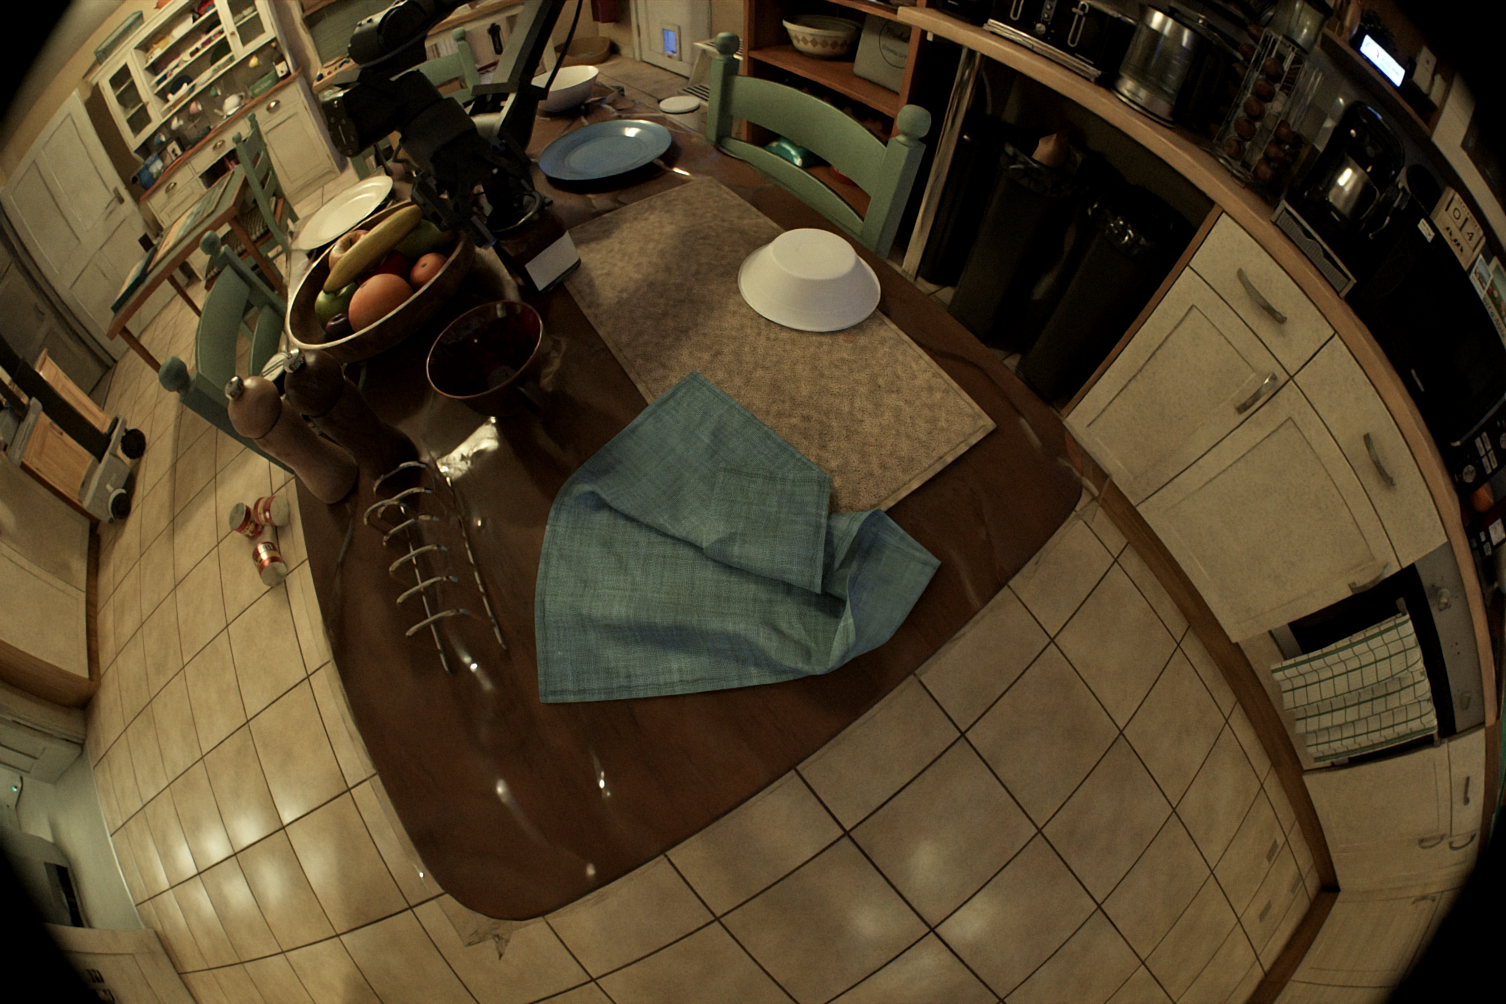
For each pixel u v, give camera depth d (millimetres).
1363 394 404
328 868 752
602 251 541
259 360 566
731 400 444
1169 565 1072
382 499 353
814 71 1294
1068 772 924
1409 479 336
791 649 333
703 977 737
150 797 662
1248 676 893
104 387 1561
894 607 358
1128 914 719
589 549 387
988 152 1092
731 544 372
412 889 772
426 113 346
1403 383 343
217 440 1318
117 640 897
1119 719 970
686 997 710
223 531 1152
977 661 1057
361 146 319
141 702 820
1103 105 604
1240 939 559
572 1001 684
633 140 671
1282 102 374
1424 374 279
